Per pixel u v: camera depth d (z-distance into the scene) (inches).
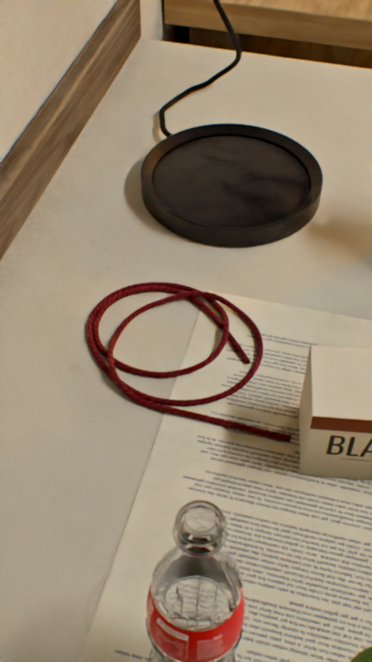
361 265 29.36
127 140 34.72
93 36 36.15
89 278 28.72
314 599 20.55
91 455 23.53
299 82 38.23
